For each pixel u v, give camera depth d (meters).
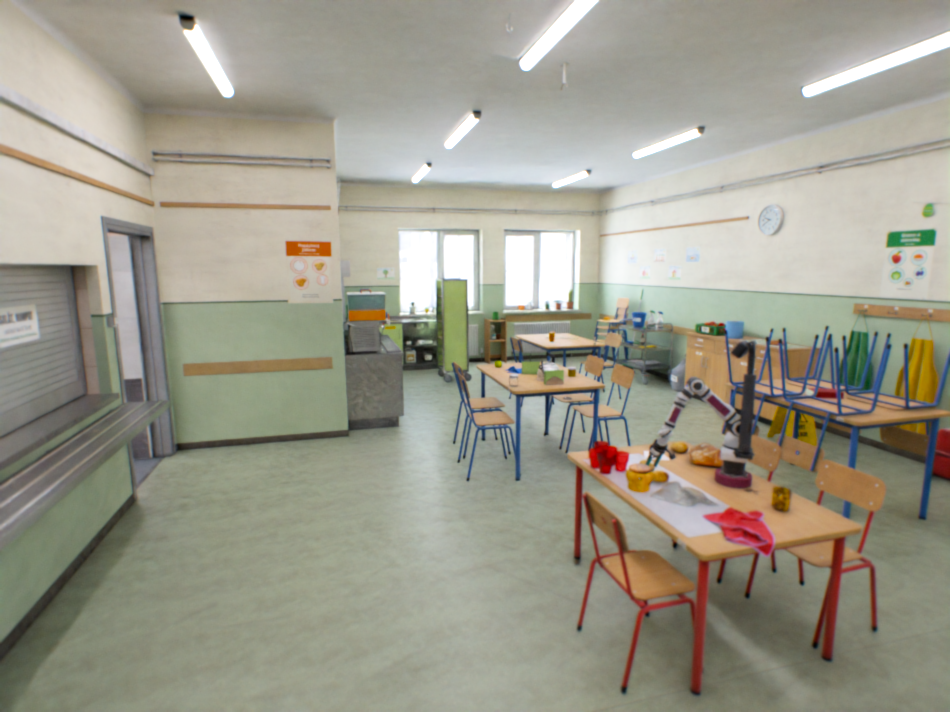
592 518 2.417
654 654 2.424
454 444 5.320
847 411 3.549
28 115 2.864
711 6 2.939
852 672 2.309
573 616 2.690
